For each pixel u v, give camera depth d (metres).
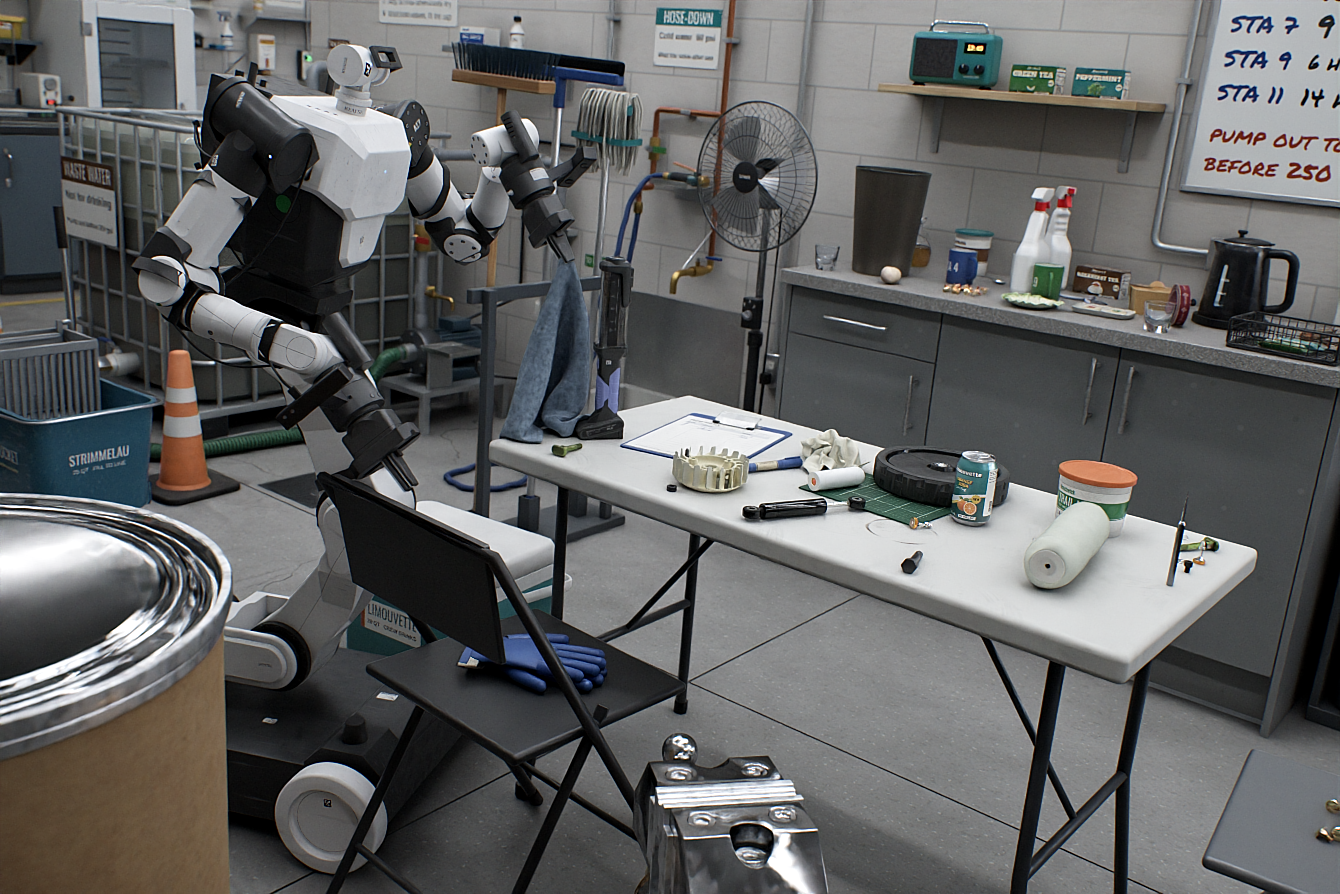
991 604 1.771
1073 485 2.074
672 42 4.499
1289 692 3.115
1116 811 2.240
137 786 1.096
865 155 4.089
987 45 3.619
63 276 3.815
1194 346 2.934
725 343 4.580
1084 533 1.882
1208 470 3.001
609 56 4.650
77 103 7.059
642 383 4.870
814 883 1.496
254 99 1.959
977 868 2.425
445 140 5.191
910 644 3.385
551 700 2.018
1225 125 3.376
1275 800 1.891
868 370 3.547
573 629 2.278
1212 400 2.968
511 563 2.801
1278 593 2.949
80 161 4.729
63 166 4.818
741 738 2.833
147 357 4.692
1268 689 3.065
